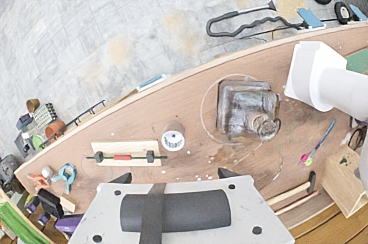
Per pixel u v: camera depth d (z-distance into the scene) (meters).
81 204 0.511
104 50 1.096
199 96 0.348
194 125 0.375
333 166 0.384
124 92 1.240
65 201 0.481
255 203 0.103
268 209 0.094
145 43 1.089
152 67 1.165
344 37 0.261
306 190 0.480
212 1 0.954
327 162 0.419
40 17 0.887
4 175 1.301
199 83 0.337
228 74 0.328
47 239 0.653
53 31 0.973
